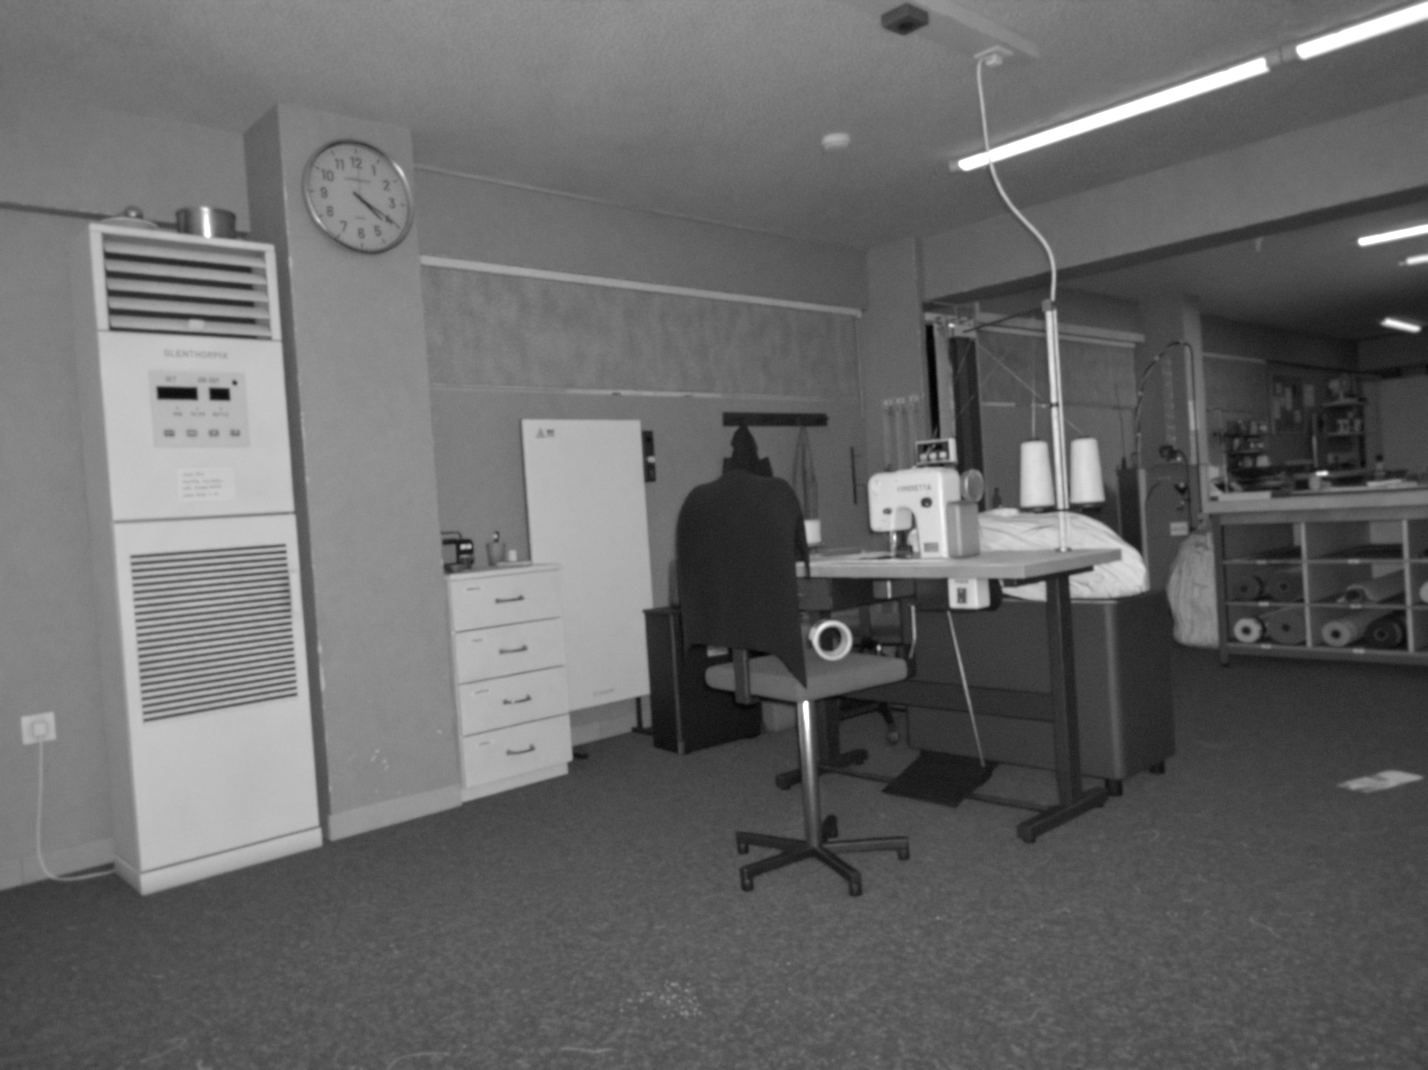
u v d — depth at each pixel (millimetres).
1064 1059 1750
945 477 3062
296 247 3255
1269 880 2450
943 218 5150
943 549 3057
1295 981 1962
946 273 5424
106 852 3189
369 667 3375
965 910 2396
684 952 2272
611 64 3121
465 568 3741
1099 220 4798
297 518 3328
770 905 2504
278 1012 2117
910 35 3061
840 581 3243
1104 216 4779
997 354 6627
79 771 3156
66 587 3148
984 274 5259
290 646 3168
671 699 4064
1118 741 3133
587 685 4315
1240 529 5337
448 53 2974
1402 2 3063
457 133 3590
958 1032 1860
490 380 4105
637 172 4134
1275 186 4242
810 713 2731
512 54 3009
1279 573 4943
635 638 4495
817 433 5504
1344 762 3373
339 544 3320
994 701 3150
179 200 3324
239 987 2247
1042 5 2926
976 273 5293
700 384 4865
